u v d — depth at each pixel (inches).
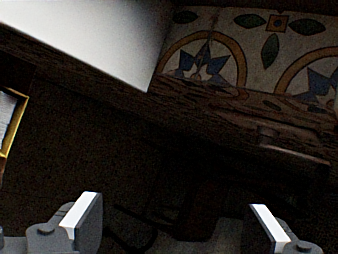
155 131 78.90
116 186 72.85
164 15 19.98
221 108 24.48
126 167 74.00
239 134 38.40
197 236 69.05
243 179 59.68
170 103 32.03
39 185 56.97
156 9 19.31
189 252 106.35
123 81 18.78
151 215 85.32
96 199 4.74
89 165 65.45
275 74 16.06
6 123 17.24
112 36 17.31
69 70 31.91
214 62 18.27
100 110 64.50
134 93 33.51
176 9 20.83
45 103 54.44
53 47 14.77
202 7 19.65
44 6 13.72
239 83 17.11
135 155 75.41
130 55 18.66
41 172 56.79
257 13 17.38
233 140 49.10
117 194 73.66
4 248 3.24
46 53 25.75
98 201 4.87
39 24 13.79
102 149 67.25
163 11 19.82
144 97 34.07
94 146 65.40
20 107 17.40
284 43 16.11
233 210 125.33
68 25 15.02
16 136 51.33
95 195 4.90
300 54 15.50
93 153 65.60
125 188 75.28
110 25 17.01
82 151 63.28
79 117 60.91
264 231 4.10
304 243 3.49
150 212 84.68
